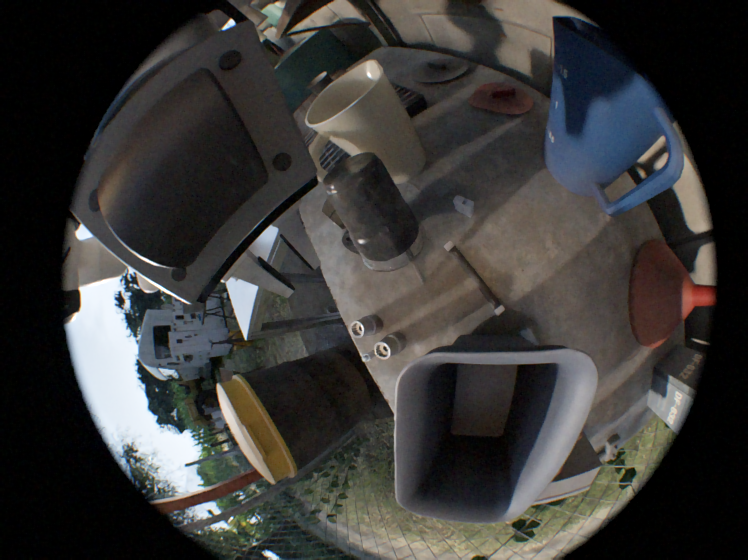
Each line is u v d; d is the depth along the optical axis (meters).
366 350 0.284
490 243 0.208
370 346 0.280
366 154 0.153
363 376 0.995
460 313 0.222
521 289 0.188
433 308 0.239
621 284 0.112
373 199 0.155
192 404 3.341
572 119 0.067
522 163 0.182
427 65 0.233
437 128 0.239
